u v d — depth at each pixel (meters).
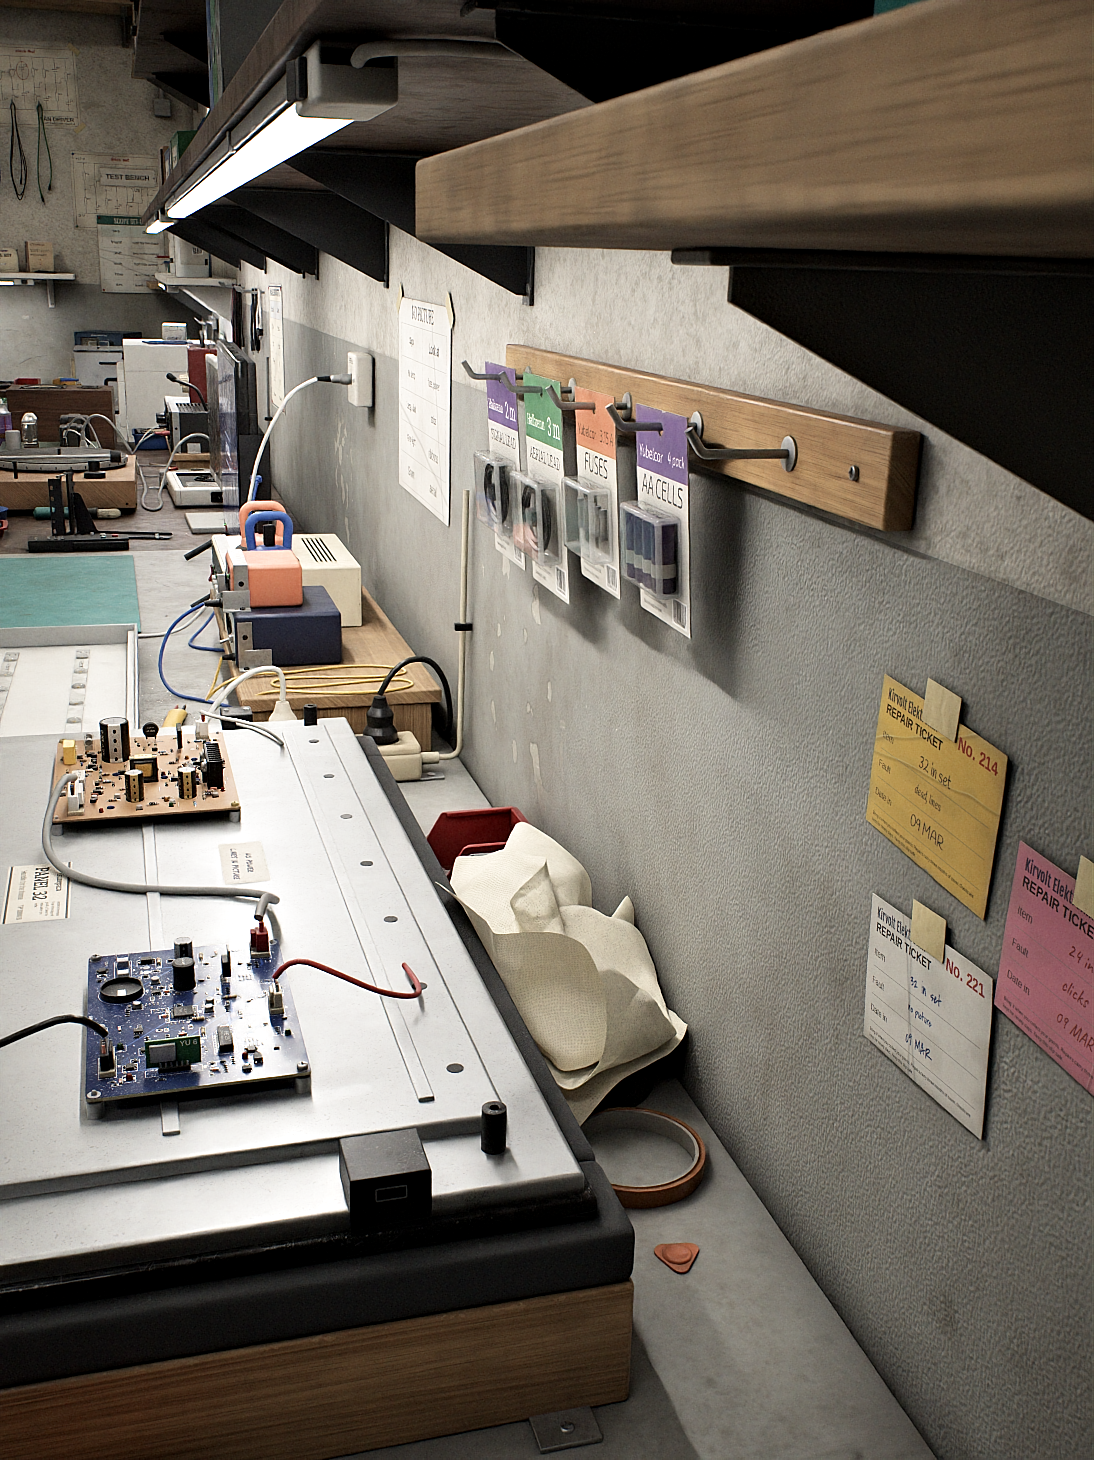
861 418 0.682
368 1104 0.697
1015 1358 0.603
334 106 0.593
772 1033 0.823
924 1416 0.680
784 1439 0.670
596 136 0.228
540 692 1.261
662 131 0.201
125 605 2.220
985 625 0.593
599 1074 0.911
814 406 0.728
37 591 2.294
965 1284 0.637
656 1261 0.788
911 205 0.140
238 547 1.879
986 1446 0.628
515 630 1.332
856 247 0.271
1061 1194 0.565
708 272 0.849
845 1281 0.752
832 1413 0.687
